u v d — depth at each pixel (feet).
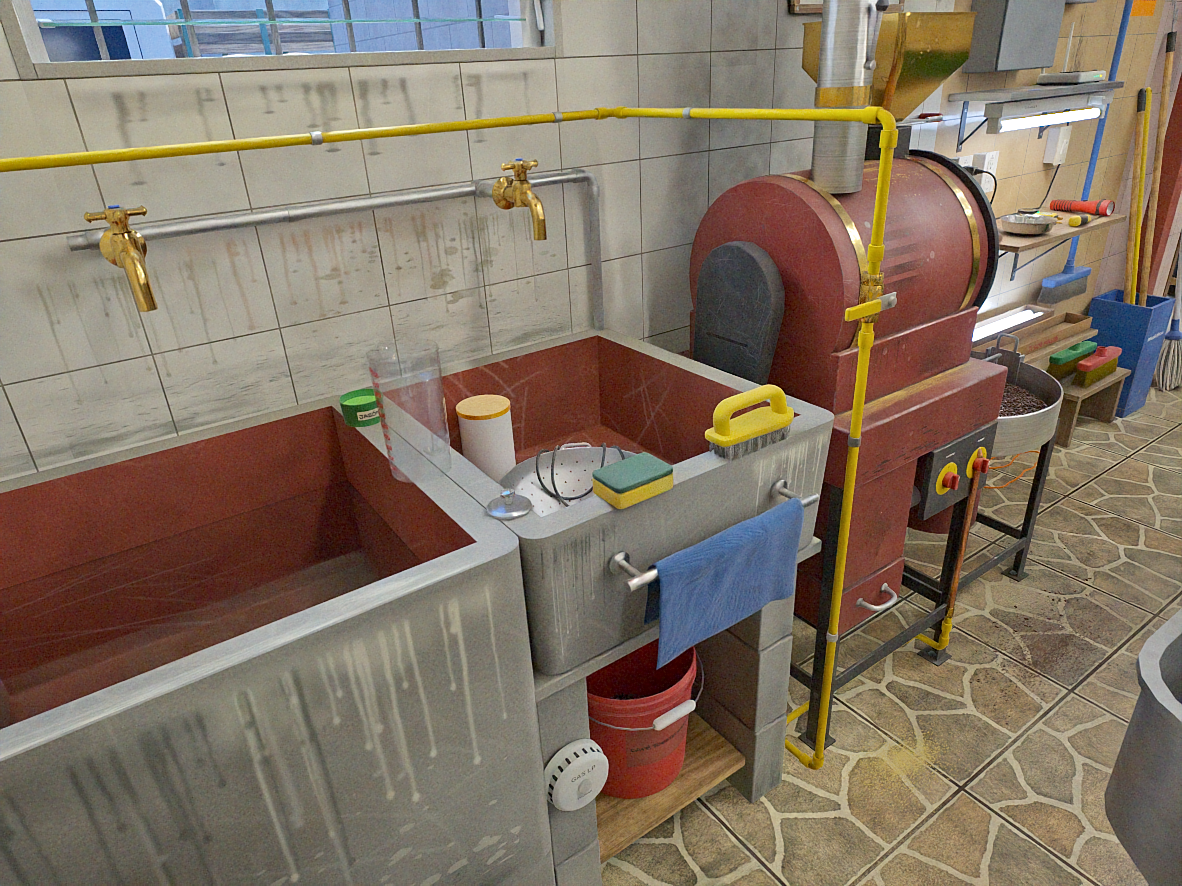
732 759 4.989
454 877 3.451
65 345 3.769
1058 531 7.879
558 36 4.686
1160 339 10.013
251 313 4.216
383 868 3.176
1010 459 9.318
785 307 4.658
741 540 3.482
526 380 5.194
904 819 4.991
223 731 2.538
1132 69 8.846
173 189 3.810
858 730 5.671
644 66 5.118
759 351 4.628
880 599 5.278
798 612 5.330
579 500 4.504
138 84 3.588
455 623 2.953
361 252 4.450
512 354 5.128
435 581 2.838
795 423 3.927
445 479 3.563
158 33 19.883
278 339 4.346
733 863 4.774
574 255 5.302
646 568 3.528
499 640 3.119
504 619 3.096
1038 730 5.589
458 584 2.900
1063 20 7.724
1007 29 6.695
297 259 4.259
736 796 5.211
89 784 2.336
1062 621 6.639
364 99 4.176
